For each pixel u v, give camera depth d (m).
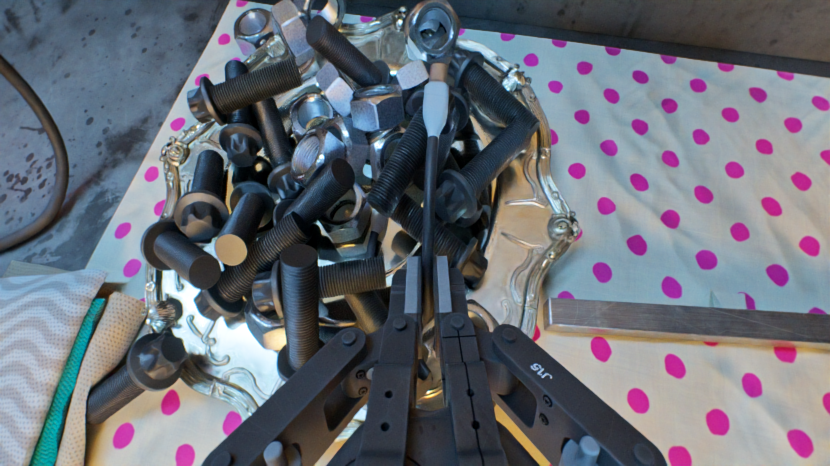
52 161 0.275
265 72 0.227
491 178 0.203
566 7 0.274
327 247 0.235
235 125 0.227
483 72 0.234
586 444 0.098
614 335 0.205
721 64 0.267
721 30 0.261
